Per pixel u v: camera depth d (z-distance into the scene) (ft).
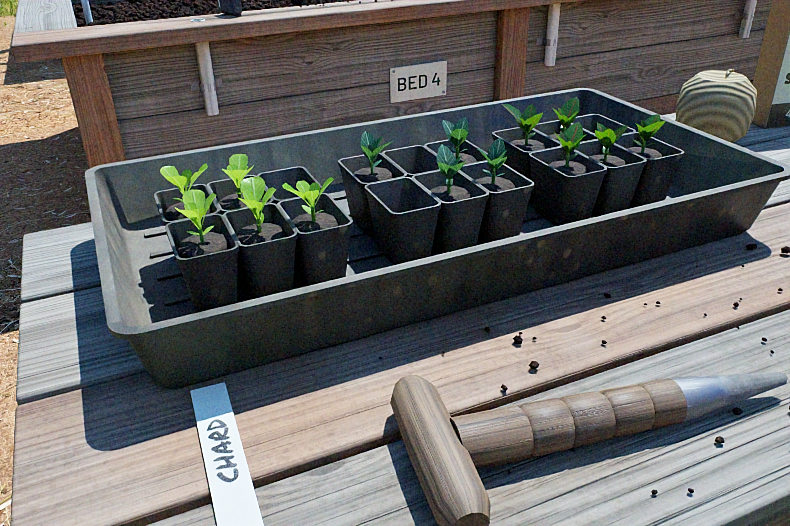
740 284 1.782
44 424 1.384
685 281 1.800
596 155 2.115
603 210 2.056
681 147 2.231
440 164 1.825
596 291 1.768
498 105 2.486
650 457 1.275
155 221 2.122
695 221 1.859
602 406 1.268
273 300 1.386
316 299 1.456
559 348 1.565
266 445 1.322
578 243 1.708
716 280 1.802
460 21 6.540
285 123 6.287
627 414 1.271
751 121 2.580
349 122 6.540
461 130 2.011
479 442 1.205
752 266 1.859
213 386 1.463
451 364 1.523
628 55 7.525
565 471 1.250
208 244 1.653
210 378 1.482
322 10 5.800
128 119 5.731
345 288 1.443
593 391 1.311
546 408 1.256
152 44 5.258
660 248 1.872
